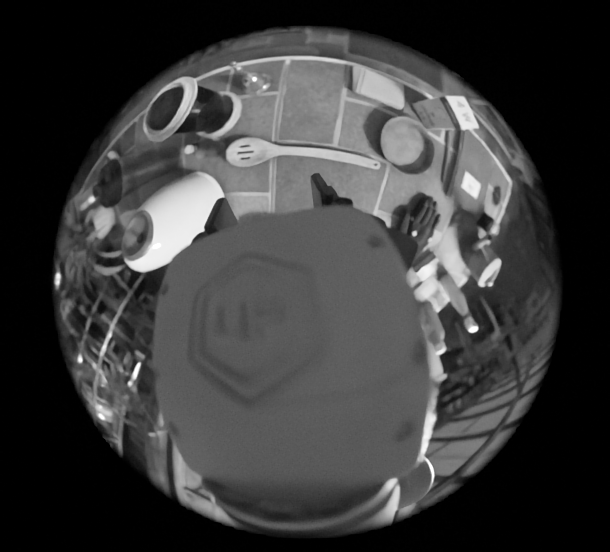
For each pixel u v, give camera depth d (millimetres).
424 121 127
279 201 300
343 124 181
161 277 483
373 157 221
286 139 208
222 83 88
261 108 156
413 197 263
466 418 1338
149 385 414
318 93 135
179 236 192
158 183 229
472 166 146
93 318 120
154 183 225
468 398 2171
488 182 148
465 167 158
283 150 215
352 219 51
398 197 271
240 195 289
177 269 50
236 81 94
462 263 364
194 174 216
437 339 407
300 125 188
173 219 171
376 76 77
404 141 179
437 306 531
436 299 499
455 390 2539
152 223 141
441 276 415
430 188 238
